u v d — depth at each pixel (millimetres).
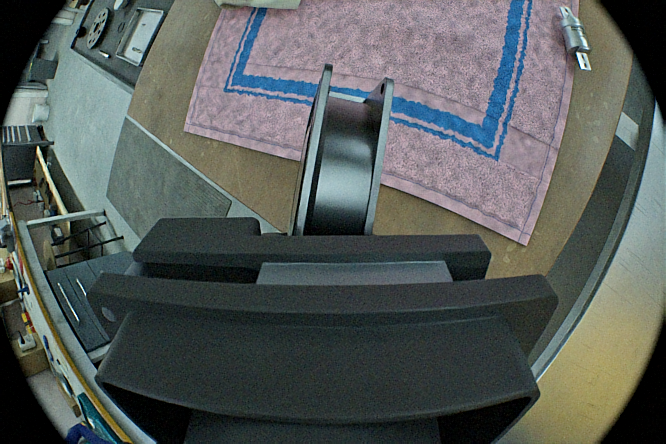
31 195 2226
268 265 67
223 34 319
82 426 51
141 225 1751
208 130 342
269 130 313
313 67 286
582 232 668
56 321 967
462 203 256
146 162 1662
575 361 326
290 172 315
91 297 54
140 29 437
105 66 498
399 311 52
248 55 310
